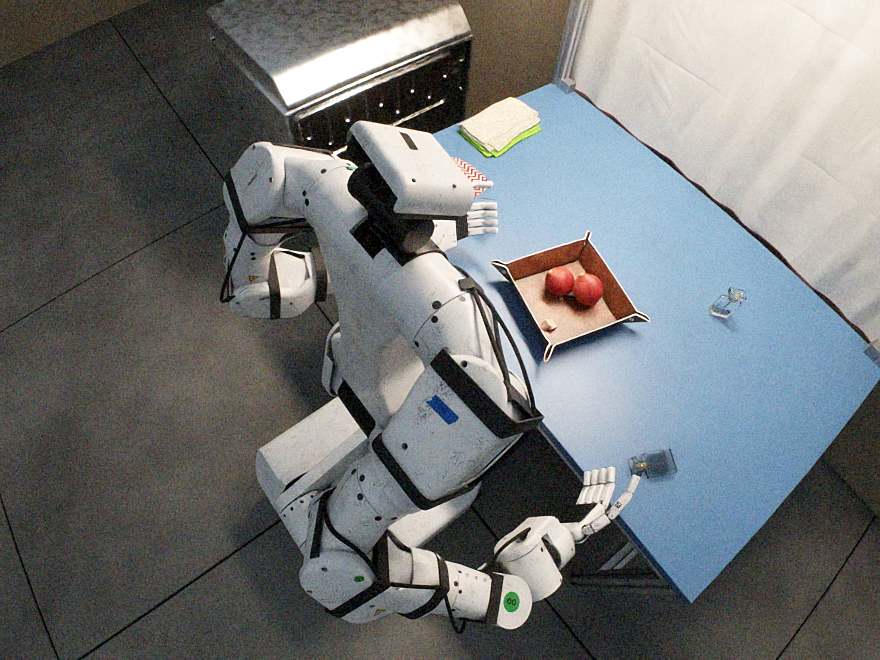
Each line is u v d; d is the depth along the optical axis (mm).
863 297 1103
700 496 956
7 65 2998
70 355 1935
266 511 1673
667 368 1093
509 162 1394
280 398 1874
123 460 1737
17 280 2112
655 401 1054
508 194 1333
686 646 1484
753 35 1007
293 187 624
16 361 1914
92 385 1875
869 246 1029
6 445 1740
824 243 1127
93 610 1487
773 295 1199
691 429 1024
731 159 1234
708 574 883
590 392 1061
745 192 1264
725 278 1219
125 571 1554
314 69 1356
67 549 1575
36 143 2574
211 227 2270
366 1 1510
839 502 1707
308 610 1527
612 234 1276
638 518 935
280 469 1376
